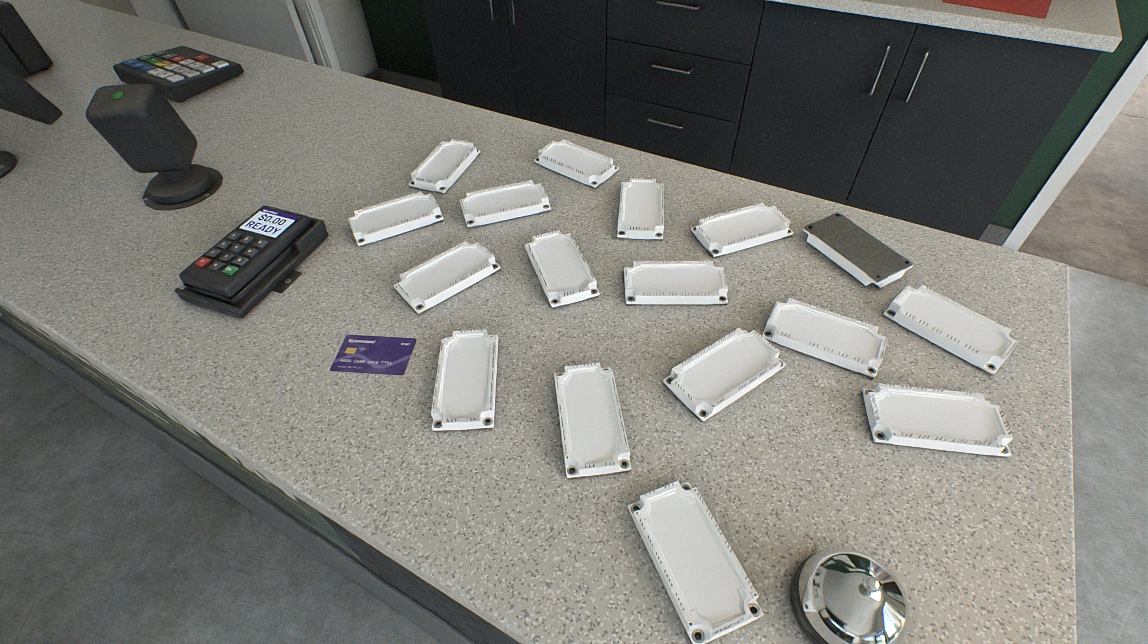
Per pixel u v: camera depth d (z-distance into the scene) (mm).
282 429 576
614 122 2102
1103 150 2554
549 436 562
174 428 1016
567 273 702
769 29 1629
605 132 2152
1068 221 2228
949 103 1529
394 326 667
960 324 627
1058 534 483
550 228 783
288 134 977
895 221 771
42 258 771
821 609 417
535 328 659
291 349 648
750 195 820
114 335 671
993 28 1355
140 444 1668
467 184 860
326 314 684
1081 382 1718
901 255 694
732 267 719
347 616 1335
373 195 848
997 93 1461
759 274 709
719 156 1979
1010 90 1443
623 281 707
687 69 1828
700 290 675
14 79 796
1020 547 477
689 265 703
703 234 739
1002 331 615
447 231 785
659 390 595
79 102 1082
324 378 619
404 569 745
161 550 1454
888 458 535
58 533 1492
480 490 525
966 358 605
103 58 1218
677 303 674
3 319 1313
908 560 472
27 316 703
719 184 841
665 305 678
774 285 695
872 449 542
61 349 1088
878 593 409
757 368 595
